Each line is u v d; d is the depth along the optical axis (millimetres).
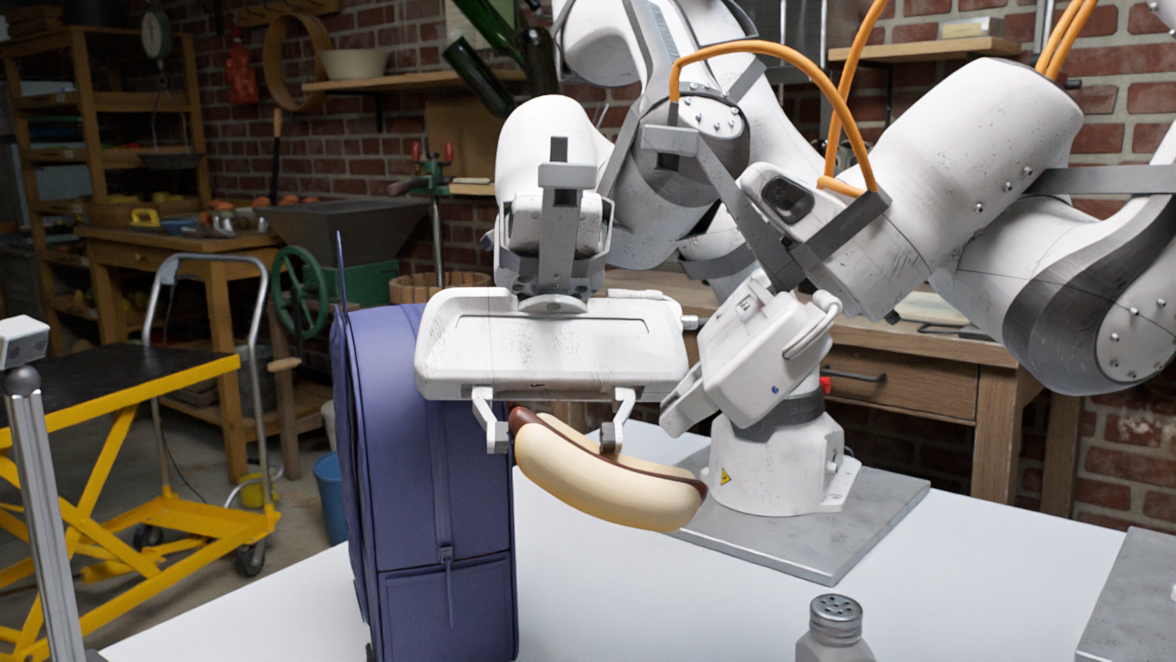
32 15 3723
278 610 860
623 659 767
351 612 854
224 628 831
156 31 3439
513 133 730
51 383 2052
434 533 681
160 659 784
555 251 629
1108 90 1709
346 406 707
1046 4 1584
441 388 626
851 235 528
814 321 486
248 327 4000
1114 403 1804
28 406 689
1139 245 479
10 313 4469
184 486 3069
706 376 521
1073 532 982
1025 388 1442
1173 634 759
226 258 2466
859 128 2037
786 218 542
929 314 1466
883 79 1980
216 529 2474
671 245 757
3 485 3118
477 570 697
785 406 989
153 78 4140
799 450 1003
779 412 990
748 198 601
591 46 834
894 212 528
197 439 3547
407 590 684
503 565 707
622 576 910
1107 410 1818
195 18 3803
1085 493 1872
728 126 674
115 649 801
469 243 2959
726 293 972
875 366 1472
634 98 2419
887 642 783
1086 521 1880
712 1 1022
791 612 835
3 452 2139
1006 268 534
